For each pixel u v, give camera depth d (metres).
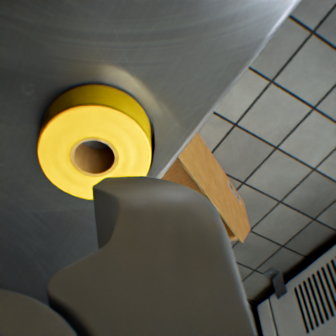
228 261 0.059
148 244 0.065
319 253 1.683
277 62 1.174
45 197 0.351
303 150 1.365
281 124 1.304
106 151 0.314
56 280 0.057
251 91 1.233
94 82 0.284
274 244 1.652
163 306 0.051
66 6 0.252
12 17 0.256
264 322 1.731
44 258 0.400
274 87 1.224
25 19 0.257
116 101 0.274
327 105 1.258
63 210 0.360
